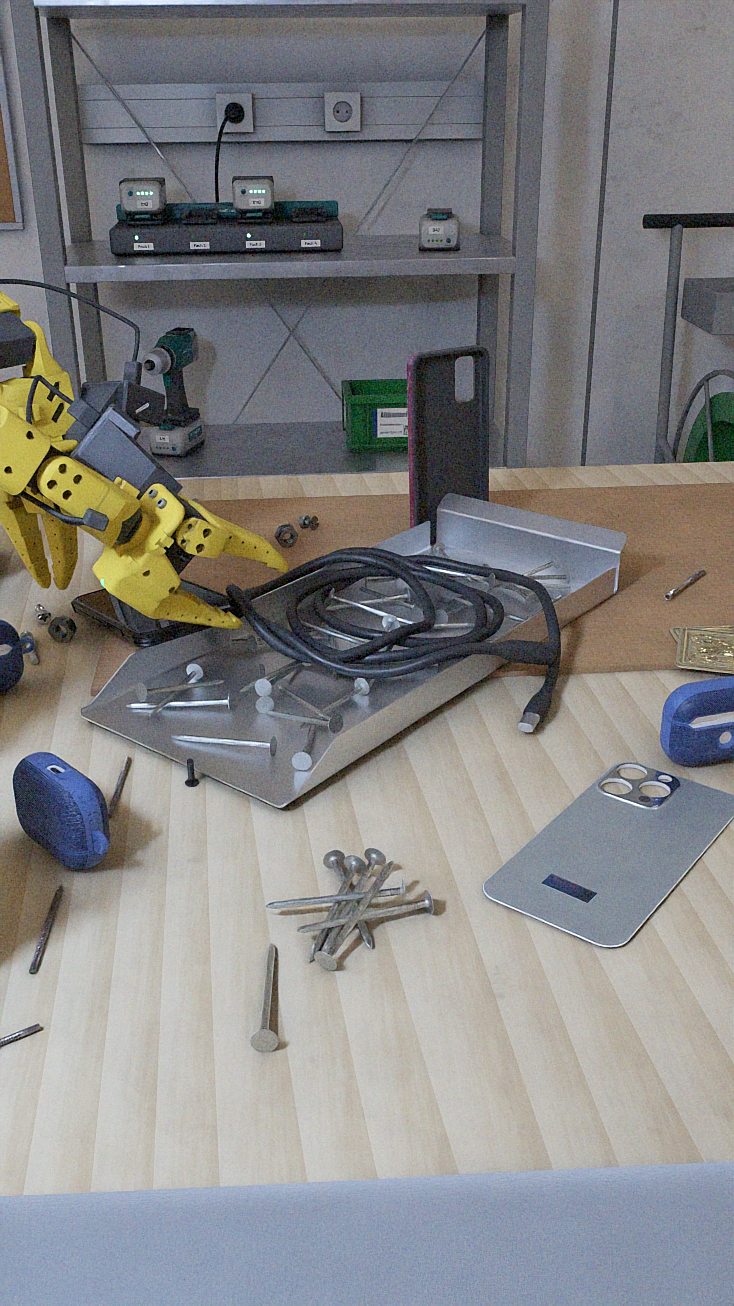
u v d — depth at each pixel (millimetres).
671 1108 447
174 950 531
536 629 798
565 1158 427
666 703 658
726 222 2433
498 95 2390
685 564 939
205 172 2535
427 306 2693
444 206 2604
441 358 941
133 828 619
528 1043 478
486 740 698
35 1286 381
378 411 2420
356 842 606
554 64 2500
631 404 2831
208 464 2386
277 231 2235
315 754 675
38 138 2030
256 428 2634
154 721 712
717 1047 475
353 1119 443
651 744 692
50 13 2122
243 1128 440
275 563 726
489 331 2592
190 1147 432
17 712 735
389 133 2476
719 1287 377
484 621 817
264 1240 395
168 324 2664
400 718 693
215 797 645
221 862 591
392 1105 449
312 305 2672
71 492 616
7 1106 451
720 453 2545
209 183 2545
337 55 2459
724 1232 395
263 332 2688
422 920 549
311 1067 467
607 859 587
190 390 2731
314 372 2737
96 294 2501
